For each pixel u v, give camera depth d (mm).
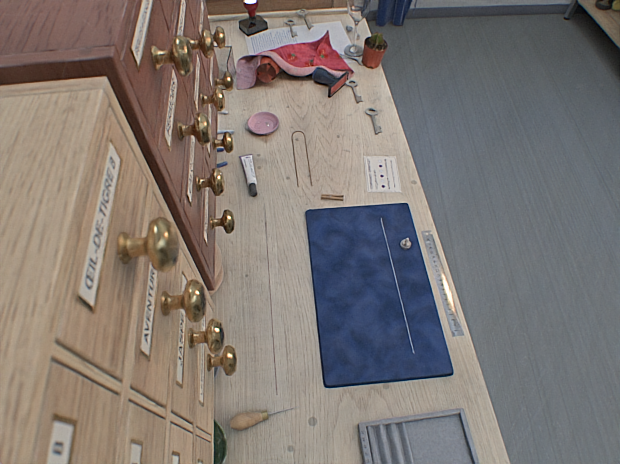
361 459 609
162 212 337
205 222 522
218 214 849
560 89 2409
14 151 209
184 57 338
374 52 1061
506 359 1546
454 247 1812
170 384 315
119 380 230
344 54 1146
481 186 2000
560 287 1709
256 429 631
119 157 250
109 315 219
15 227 184
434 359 683
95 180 216
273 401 653
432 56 2567
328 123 996
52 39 264
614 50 2639
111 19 276
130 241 243
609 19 2535
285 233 825
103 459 195
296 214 850
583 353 1557
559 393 1478
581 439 1394
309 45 1159
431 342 699
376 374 670
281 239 817
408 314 726
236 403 651
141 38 315
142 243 242
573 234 1853
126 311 243
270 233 824
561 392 1480
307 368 682
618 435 1399
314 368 682
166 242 236
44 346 157
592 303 1670
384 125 993
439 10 2766
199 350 425
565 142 2170
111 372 216
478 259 1780
